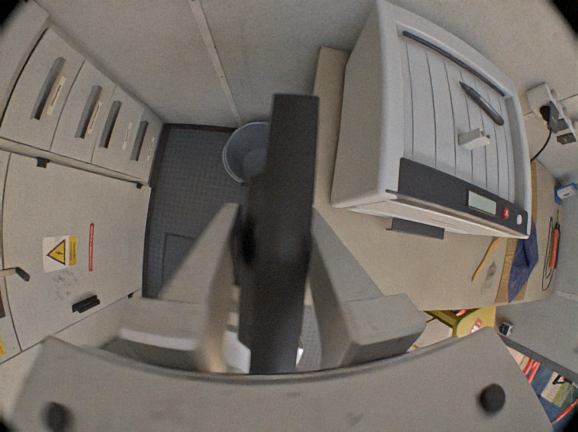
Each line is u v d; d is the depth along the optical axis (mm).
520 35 129
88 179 560
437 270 437
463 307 446
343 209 423
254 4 300
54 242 425
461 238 440
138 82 604
